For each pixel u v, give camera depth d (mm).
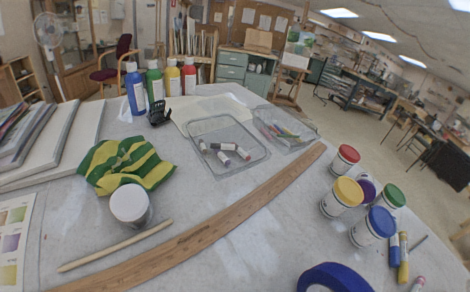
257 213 248
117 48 1559
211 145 337
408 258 154
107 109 444
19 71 804
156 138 367
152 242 183
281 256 190
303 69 2101
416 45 1983
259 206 253
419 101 3392
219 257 183
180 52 1979
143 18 2697
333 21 3693
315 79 4398
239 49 1797
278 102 2478
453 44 874
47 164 200
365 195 259
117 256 153
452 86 2254
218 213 234
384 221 165
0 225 92
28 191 167
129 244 170
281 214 250
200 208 242
